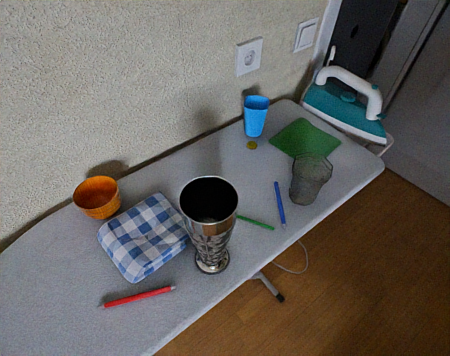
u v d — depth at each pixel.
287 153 0.743
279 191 0.651
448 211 1.689
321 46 0.891
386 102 1.702
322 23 0.829
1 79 0.434
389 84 1.624
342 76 0.775
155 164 0.712
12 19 0.397
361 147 0.763
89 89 0.528
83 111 0.548
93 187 0.611
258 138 0.780
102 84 0.538
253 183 0.677
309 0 0.739
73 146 0.583
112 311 0.490
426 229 1.608
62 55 0.465
